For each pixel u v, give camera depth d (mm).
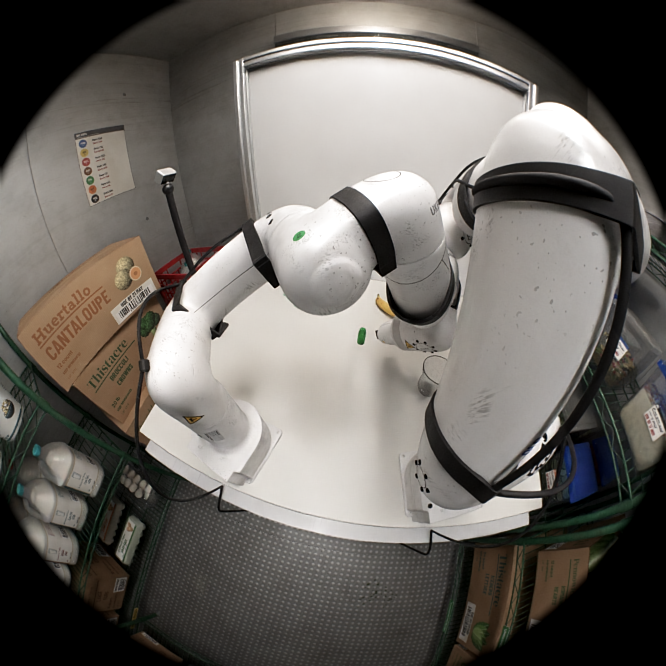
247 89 348
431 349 300
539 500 190
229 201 1019
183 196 999
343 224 126
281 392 451
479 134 326
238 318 642
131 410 568
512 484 88
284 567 562
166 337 182
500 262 58
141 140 518
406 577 485
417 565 525
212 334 260
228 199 1010
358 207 122
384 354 528
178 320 206
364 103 367
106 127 286
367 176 542
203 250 1077
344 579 516
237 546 619
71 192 304
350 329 598
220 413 225
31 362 255
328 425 394
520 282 50
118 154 440
